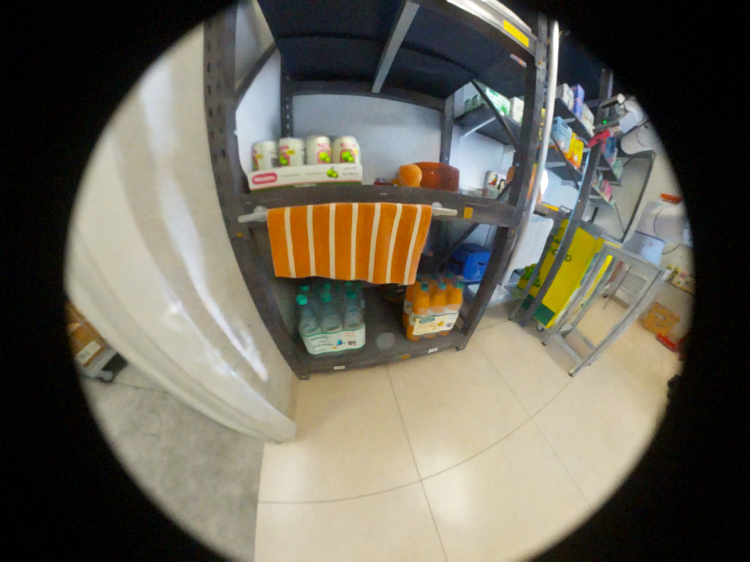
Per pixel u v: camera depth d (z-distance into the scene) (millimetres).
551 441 357
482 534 173
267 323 459
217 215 264
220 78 128
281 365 536
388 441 474
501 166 876
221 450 333
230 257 320
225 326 282
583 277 622
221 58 105
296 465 368
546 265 824
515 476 297
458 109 653
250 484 273
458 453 415
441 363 787
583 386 509
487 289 621
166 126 97
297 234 287
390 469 387
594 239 507
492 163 868
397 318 899
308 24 181
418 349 719
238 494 233
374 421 542
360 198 343
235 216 286
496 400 577
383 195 349
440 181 459
